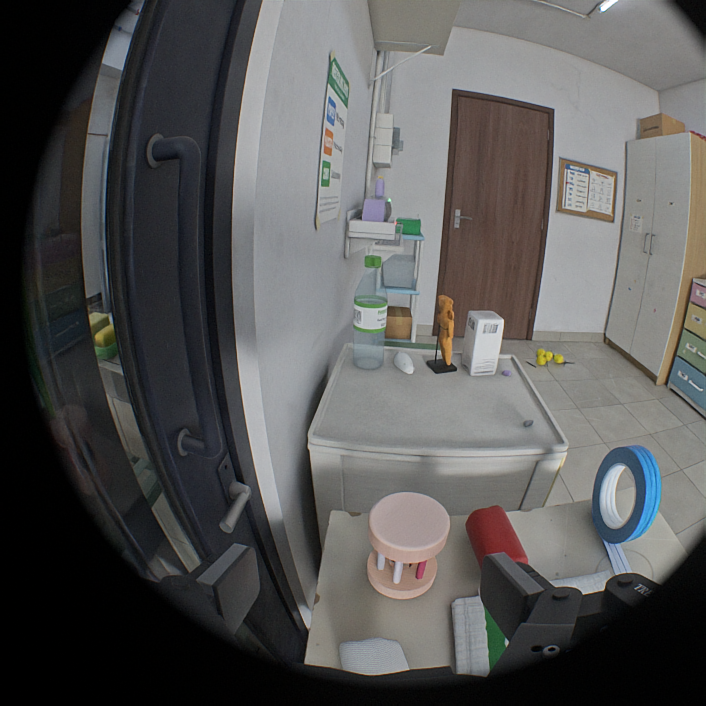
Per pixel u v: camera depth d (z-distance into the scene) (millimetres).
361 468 476
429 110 2729
